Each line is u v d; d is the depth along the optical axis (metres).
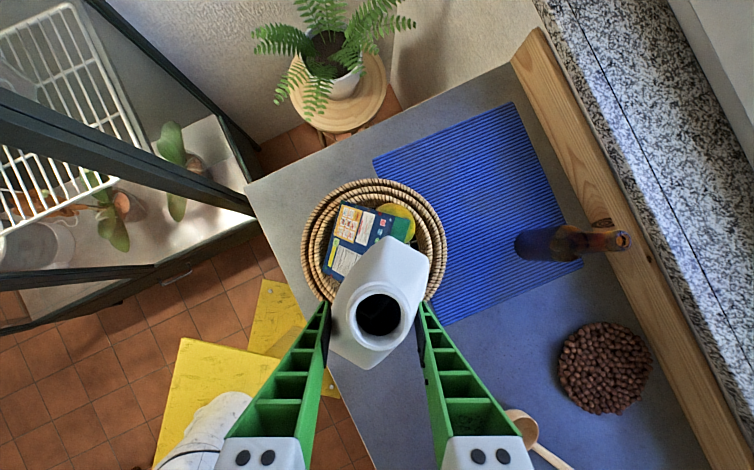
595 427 0.586
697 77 0.456
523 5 0.538
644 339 0.591
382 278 0.143
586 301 0.592
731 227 0.451
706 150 0.453
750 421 0.452
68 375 1.426
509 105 0.597
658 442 0.586
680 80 0.455
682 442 0.586
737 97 0.432
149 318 1.436
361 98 0.839
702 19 0.413
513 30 0.586
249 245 1.447
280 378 0.121
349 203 0.495
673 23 0.457
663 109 0.454
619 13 0.457
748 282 0.449
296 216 0.592
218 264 1.444
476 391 0.119
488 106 0.599
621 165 0.462
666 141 0.453
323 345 0.141
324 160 0.595
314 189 0.593
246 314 1.439
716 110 0.455
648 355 0.566
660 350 0.571
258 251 1.447
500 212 0.592
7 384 1.423
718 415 0.514
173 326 1.435
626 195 0.515
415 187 0.592
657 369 0.589
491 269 0.589
